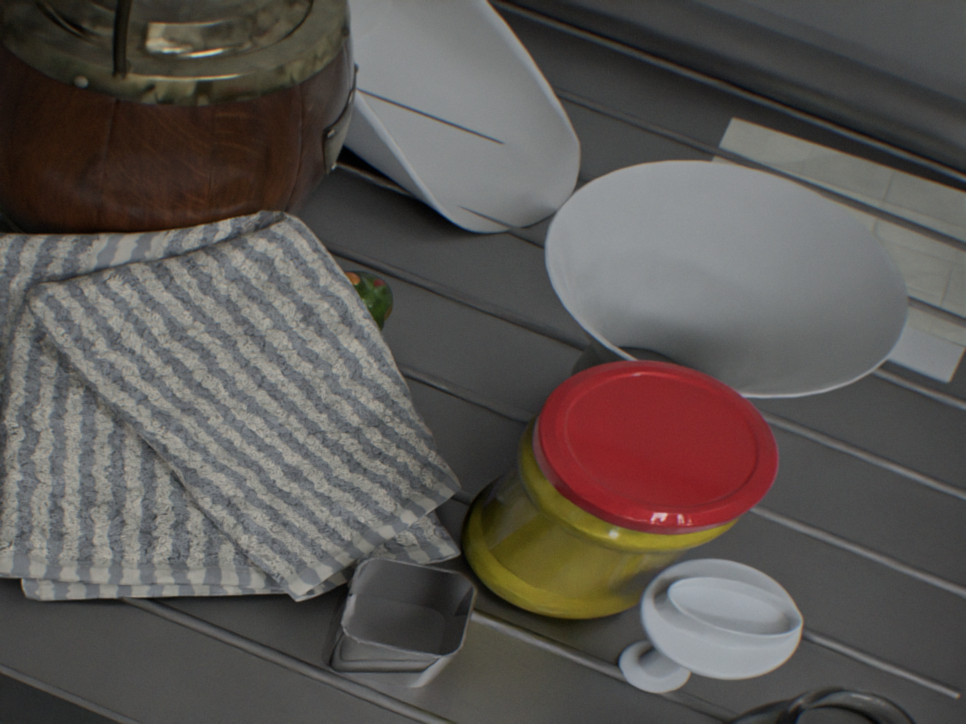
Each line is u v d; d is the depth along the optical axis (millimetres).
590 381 557
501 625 637
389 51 799
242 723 603
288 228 631
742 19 808
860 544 682
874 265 633
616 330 702
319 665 620
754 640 560
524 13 833
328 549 615
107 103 578
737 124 812
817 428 714
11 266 638
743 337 677
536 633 638
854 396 727
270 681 614
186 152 598
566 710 624
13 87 592
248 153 608
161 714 601
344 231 738
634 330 708
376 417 649
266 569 608
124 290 627
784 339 659
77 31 575
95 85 571
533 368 710
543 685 628
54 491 614
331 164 666
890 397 730
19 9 575
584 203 629
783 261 660
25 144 611
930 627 667
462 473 676
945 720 644
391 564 602
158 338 633
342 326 643
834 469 703
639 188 643
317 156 642
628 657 635
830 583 671
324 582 620
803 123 820
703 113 813
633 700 630
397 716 613
